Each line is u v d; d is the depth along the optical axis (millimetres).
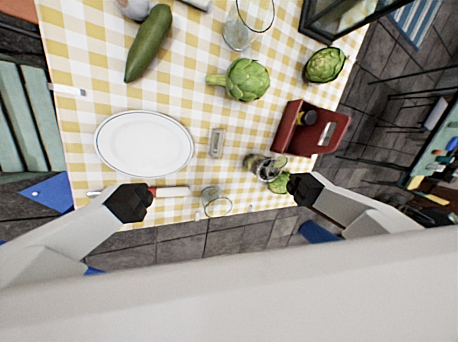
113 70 261
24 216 833
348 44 456
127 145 306
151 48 248
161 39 252
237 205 516
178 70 300
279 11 338
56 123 450
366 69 1558
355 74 1517
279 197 600
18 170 454
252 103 395
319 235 1994
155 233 1234
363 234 54
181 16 272
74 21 223
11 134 422
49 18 212
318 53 354
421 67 1997
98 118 276
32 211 840
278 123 457
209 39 302
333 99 518
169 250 1360
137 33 238
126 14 230
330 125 1654
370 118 1941
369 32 1386
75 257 51
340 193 63
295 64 406
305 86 448
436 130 1213
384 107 1984
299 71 419
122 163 308
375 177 2761
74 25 225
